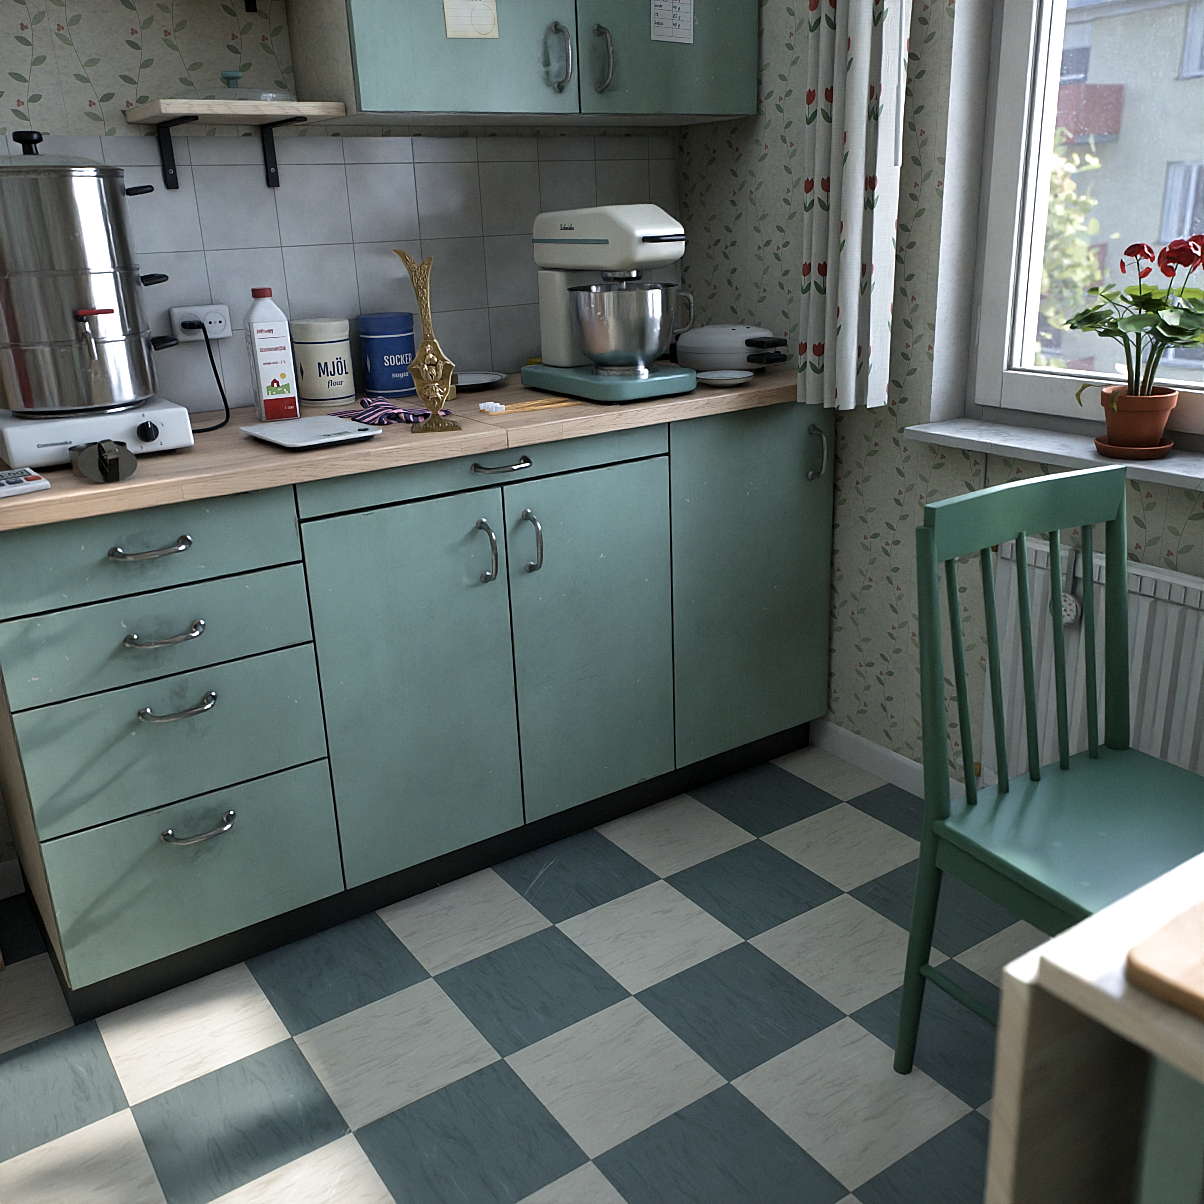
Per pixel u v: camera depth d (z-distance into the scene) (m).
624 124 2.569
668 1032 1.854
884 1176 1.572
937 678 1.523
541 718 2.238
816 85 2.103
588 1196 1.558
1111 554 1.679
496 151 2.479
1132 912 0.876
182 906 1.916
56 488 1.667
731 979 1.973
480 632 2.109
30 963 2.095
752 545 2.438
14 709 1.690
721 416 2.302
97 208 1.753
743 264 2.650
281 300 2.302
